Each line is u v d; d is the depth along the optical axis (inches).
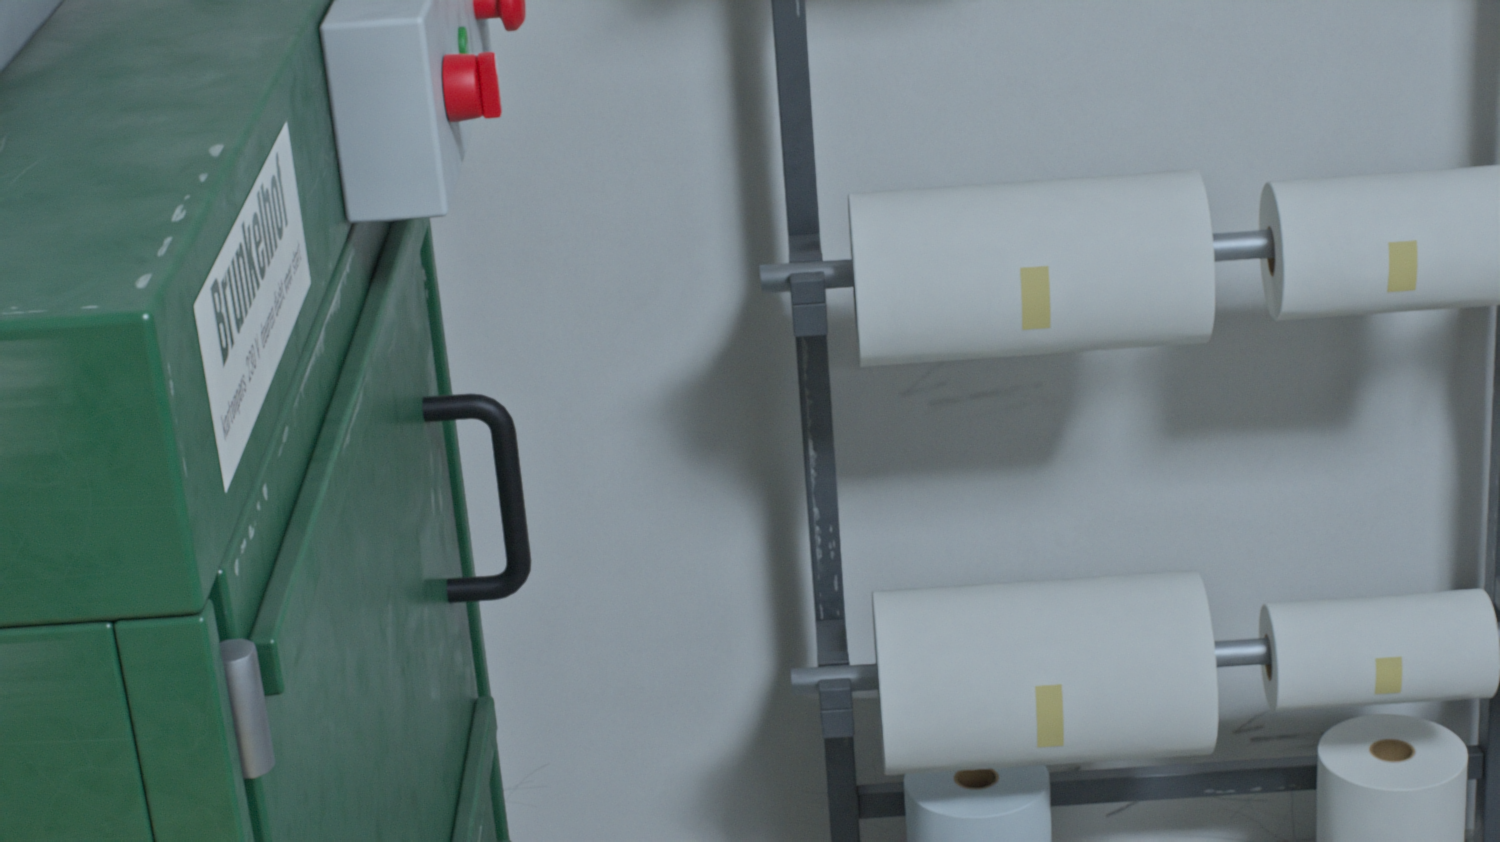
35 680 45.19
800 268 90.71
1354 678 95.27
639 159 100.16
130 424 43.28
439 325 75.73
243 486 48.43
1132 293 88.23
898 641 94.66
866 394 104.06
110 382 42.98
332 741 55.69
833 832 106.61
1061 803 106.55
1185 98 99.25
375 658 61.62
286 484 52.73
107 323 42.58
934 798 100.59
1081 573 107.25
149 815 46.40
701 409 104.31
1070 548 106.80
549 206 100.90
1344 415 104.47
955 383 103.88
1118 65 98.73
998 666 94.15
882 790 106.50
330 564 56.83
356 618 59.51
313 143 57.79
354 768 58.00
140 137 51.13
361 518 61.04
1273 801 111.60
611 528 106.39
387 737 62.52
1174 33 98.24
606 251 101.64
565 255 101.70
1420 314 102.76
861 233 88.59
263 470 50.73
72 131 51.83
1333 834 101.28
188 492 44.19
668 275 102.04
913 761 95.50
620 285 102.20
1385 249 88.36
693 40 98.31
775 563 107.04
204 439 45.60
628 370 103.63
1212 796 111.50
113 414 43.21
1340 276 88.65
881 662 94.38
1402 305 89.74
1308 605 96.45
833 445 99.79
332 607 56.72
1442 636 95.11
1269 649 96.57
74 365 42.86
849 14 97.92
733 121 99.57
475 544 106.66
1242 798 111.54
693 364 103.53
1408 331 103.05
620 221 101.15
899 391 104.02
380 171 60.59
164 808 46.22
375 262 65.51
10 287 44.01
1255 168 100.36
